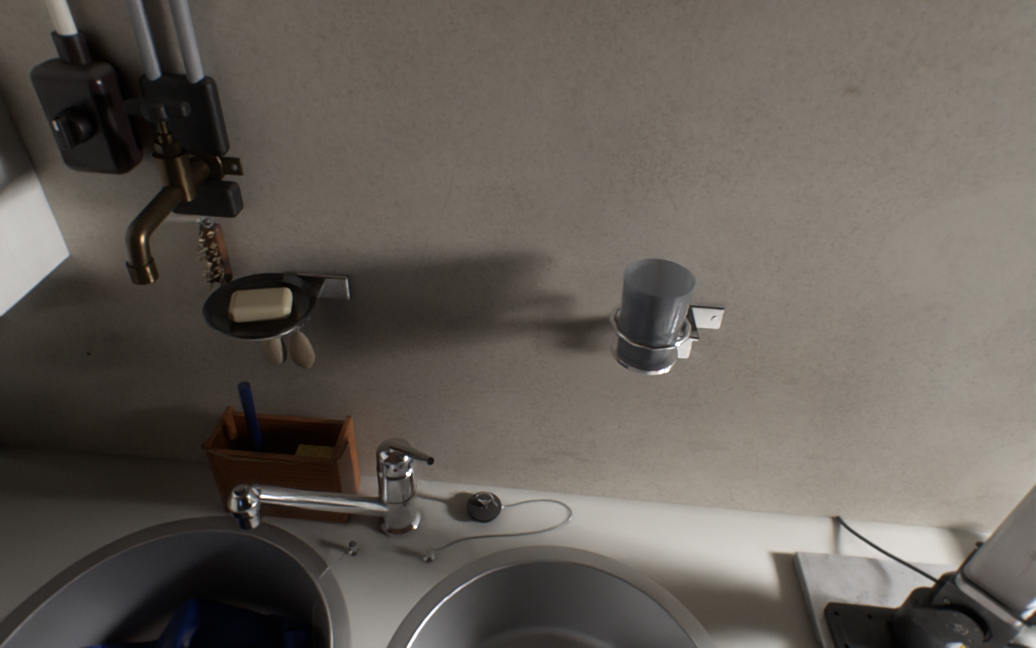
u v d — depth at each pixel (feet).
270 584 3.158
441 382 2.880
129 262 1.991
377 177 2.320
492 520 3.109
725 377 2.738
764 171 2.200
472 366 2.811
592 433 2.995
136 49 2.120
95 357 2.947
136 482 3.205
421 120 2.186
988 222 2.245
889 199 2.224
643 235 2.375
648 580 2.904
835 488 3.082
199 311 2.745
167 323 2.797
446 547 2.993
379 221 2.425
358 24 2.023
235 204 2.347
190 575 3.140
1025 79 1.974
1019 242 2.281
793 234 2.328
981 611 2.302
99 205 2.477
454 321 2.674
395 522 2.987
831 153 2.147
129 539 2.960
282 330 2.273
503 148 2.220
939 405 2.738
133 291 2.709
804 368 2.678
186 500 3.137
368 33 2.036
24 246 2.388
